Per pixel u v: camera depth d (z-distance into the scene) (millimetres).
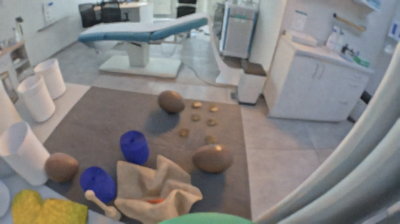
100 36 1879
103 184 211
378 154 104
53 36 2488
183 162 325
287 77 1430
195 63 2738
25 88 304
